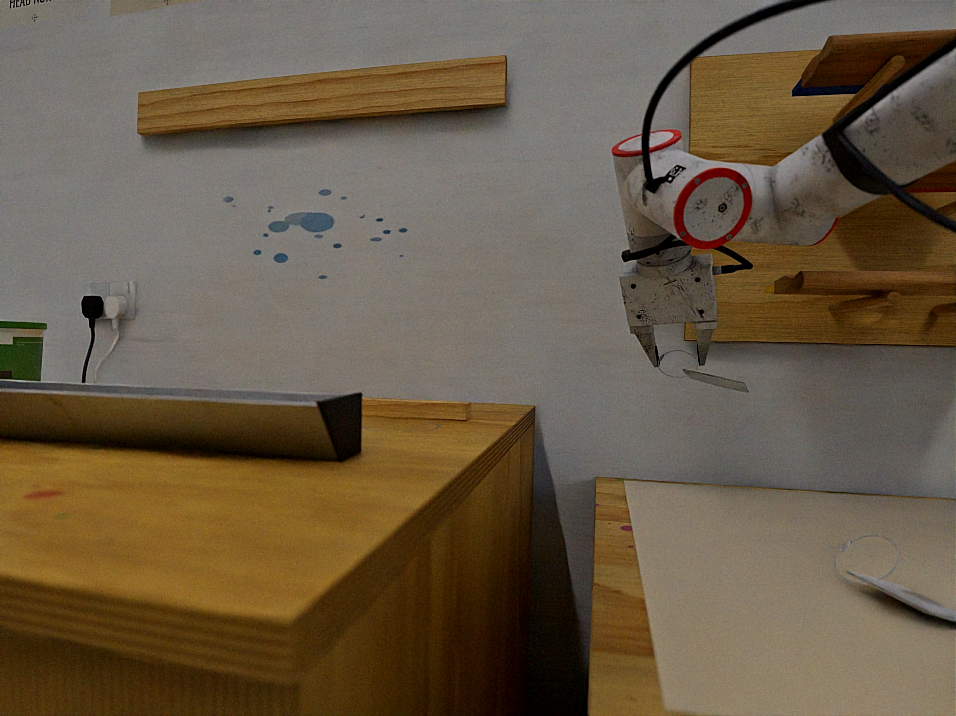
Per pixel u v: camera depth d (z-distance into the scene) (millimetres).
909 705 305
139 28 1069
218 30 1031
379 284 968
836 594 452
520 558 766
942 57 354
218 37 1031
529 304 913
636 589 463
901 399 798
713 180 511
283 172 1005
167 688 206
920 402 792
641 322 751
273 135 1008
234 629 188
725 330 832
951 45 344
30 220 1133
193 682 204
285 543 253
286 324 1007
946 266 767
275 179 1008
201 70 1040
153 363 1070
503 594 627
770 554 543
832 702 309
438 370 947
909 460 796
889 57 643
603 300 887
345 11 975
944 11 777
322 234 990
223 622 189
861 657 356
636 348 878
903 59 625
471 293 933
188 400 411
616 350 884
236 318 1029
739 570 502
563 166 898
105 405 430
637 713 302
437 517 354
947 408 785
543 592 914
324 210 988
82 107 1101
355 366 980
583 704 903
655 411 873
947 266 767
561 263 901
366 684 247
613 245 883
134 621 197
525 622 847
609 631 392
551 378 907
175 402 415
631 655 361
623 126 877
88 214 1100
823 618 411
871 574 494
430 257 948
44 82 1122
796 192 509
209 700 202
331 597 212
